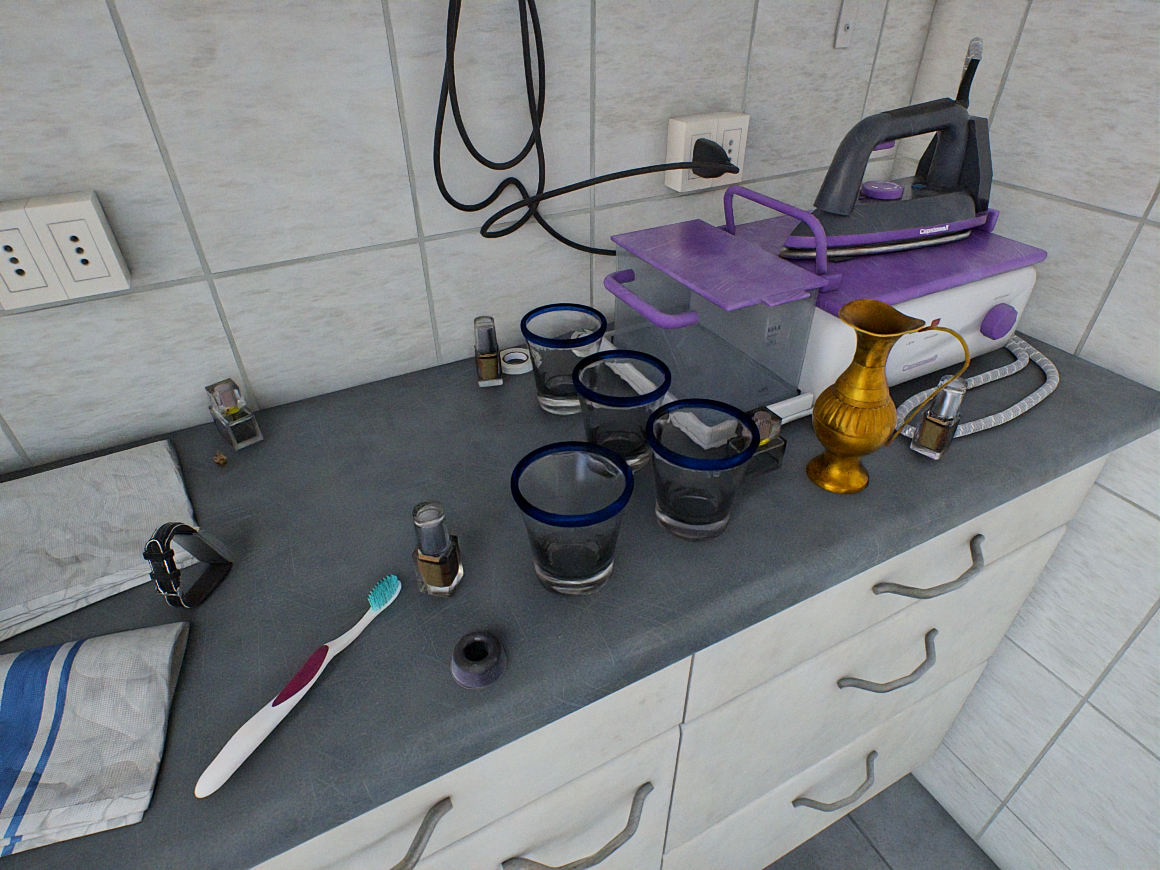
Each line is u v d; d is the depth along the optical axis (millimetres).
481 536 542
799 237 666
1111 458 793
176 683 434
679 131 731
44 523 545
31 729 402
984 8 780
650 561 517
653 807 684
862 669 757
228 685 433
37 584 499
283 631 468
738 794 786
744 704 652
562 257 773
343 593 495
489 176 683
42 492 558
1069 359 761
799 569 511
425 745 402
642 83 707
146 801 371
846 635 681
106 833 361
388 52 584
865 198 687
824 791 955
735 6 710
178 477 593
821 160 877
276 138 579
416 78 605
